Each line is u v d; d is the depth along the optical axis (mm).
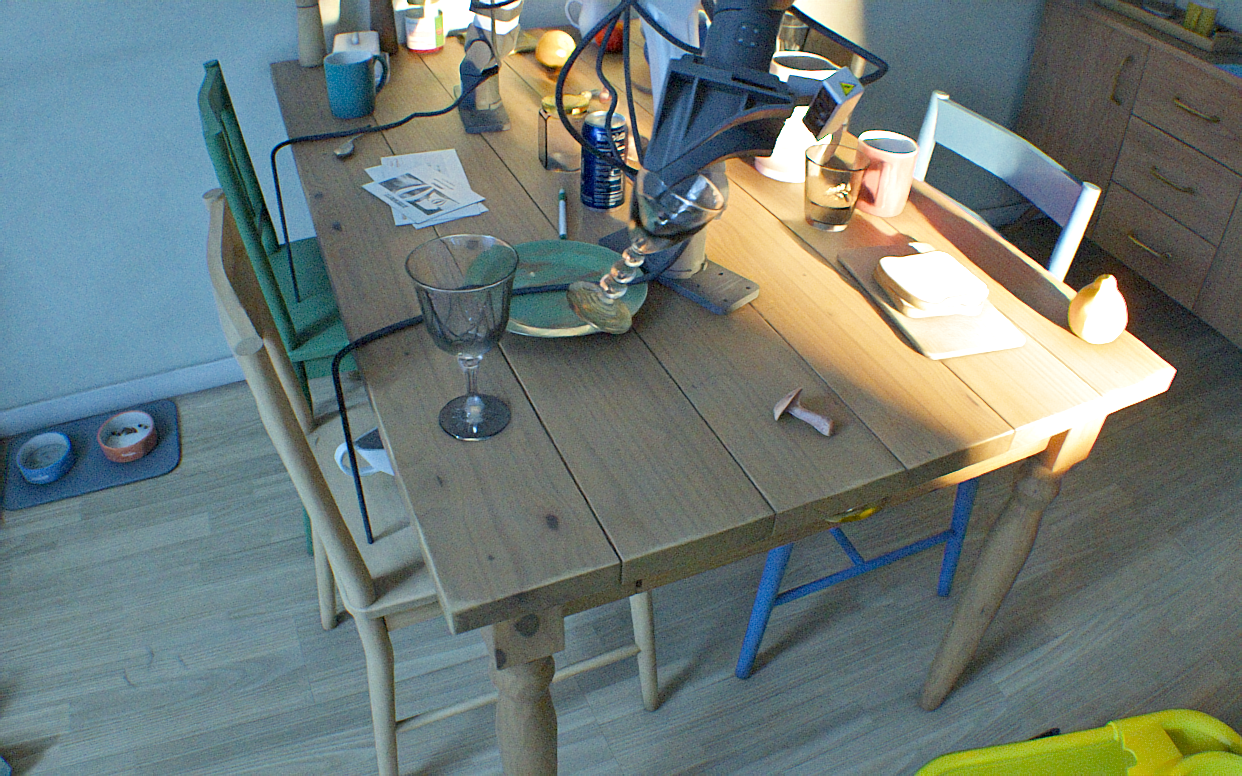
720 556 868
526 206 1175
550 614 784
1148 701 1427
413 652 1495
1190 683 1452
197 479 1790
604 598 842
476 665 1482
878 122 2390
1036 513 1117
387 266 1046
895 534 1753
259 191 1548
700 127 670
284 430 815
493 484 772
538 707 890
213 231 933
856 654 1524
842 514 875
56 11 1416
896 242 1143
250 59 1641
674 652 1521
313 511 892
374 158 1286
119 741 1299
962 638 1287
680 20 933
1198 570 1674
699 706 1436
